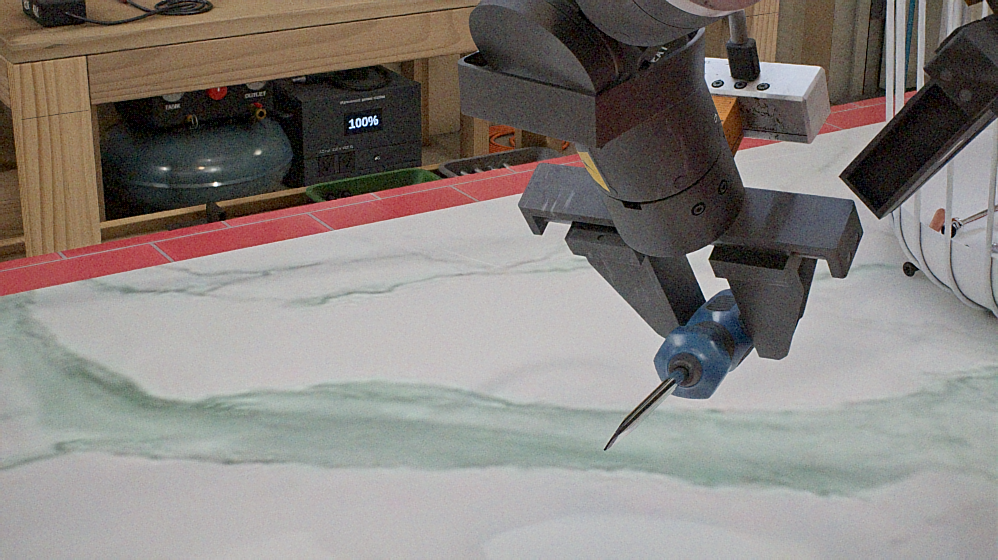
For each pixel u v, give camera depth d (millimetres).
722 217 714
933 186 1291
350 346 1079
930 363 1066
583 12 598
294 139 3618
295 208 1315
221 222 1284
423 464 938
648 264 766
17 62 1456
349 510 891
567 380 1037
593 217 751
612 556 852
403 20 1635
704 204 702
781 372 1051
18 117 1473
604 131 633
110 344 1078
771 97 733
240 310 1130
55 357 1059
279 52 1579
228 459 940
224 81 1560
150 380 1031
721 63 760
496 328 1108
